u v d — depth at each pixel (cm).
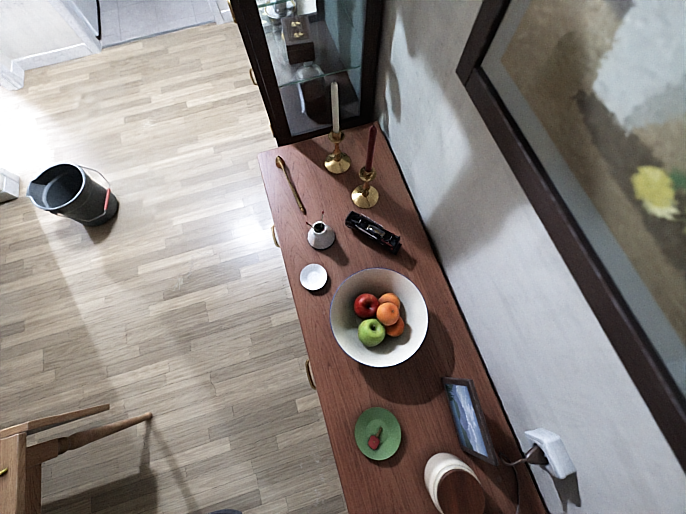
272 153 106.7
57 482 152.3
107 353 171.6
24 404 164.3
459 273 84.6
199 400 162.6
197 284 183.1
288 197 100.9
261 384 164.3
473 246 72.8
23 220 200.1
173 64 241.0
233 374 166.3
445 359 83.6
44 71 242.3
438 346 84.7
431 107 73.1
